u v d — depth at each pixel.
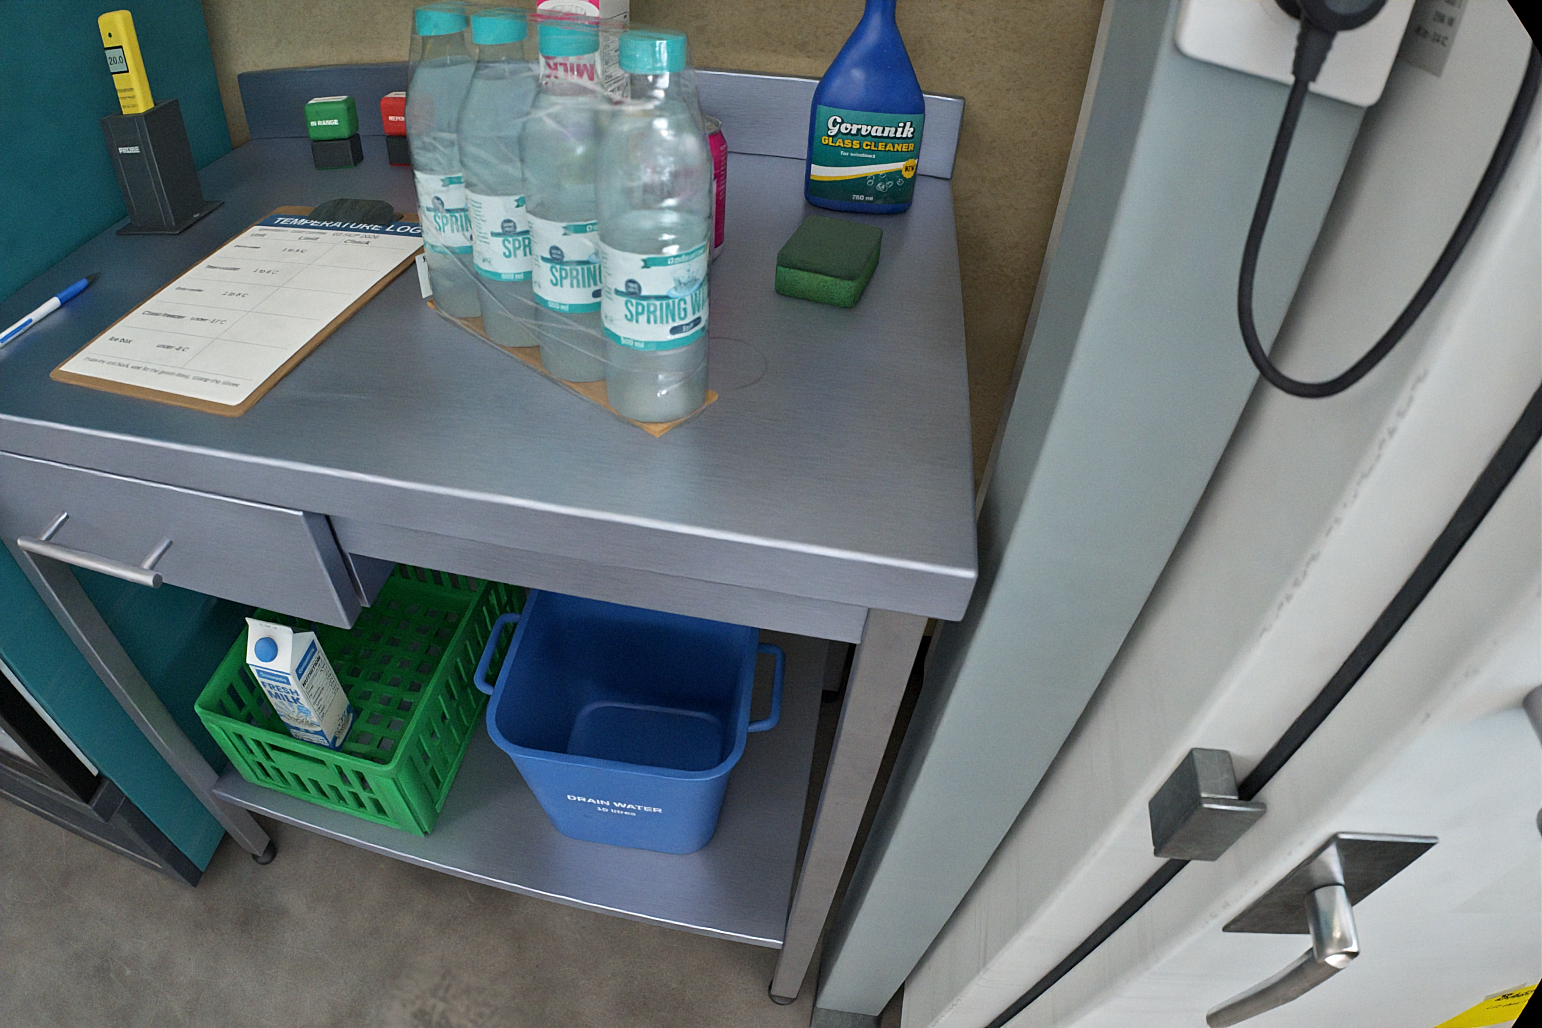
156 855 0.973
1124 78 0.299
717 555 0.443
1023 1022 0.652
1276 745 0.378
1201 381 0.342
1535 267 0.200
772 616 0.506
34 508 0.565
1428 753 0.275
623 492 0.452
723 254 0.674
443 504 0.455
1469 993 0.458
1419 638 0.276
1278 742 0.380
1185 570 0.425
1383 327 0.260
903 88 0.677
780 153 0.861
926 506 0.456
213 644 1.078
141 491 0.514
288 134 0.922
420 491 0.451
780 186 0.798
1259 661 0.342
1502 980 0.439
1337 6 0.200
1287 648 0.333
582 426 0.494
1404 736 0.276
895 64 0.664
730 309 0.606
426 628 1.221
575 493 0.450
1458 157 0.214
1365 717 0.304
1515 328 0.215
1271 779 0.374
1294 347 0.330
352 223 0.701
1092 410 0.364
